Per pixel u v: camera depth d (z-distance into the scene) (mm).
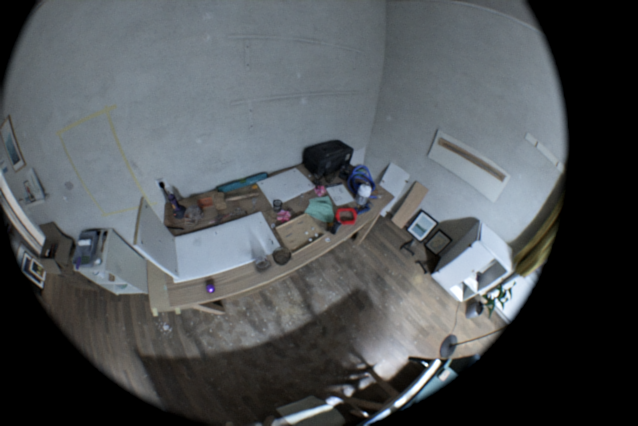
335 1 859
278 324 782
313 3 814
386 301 819
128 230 880
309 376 333
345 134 1594
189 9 548
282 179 1224
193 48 673
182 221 853
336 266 1237
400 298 796
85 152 519
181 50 646
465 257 545
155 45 559
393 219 1596
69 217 477
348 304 887
